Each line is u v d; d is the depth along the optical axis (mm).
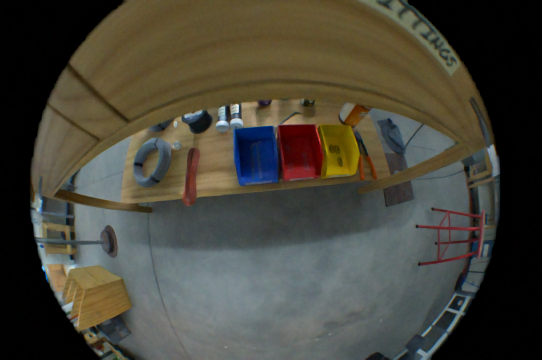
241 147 579
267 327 615
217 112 623
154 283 664
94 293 278
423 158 797
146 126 66
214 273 690
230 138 593
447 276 500
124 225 740
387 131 820
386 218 720
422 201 726
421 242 663
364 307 607
